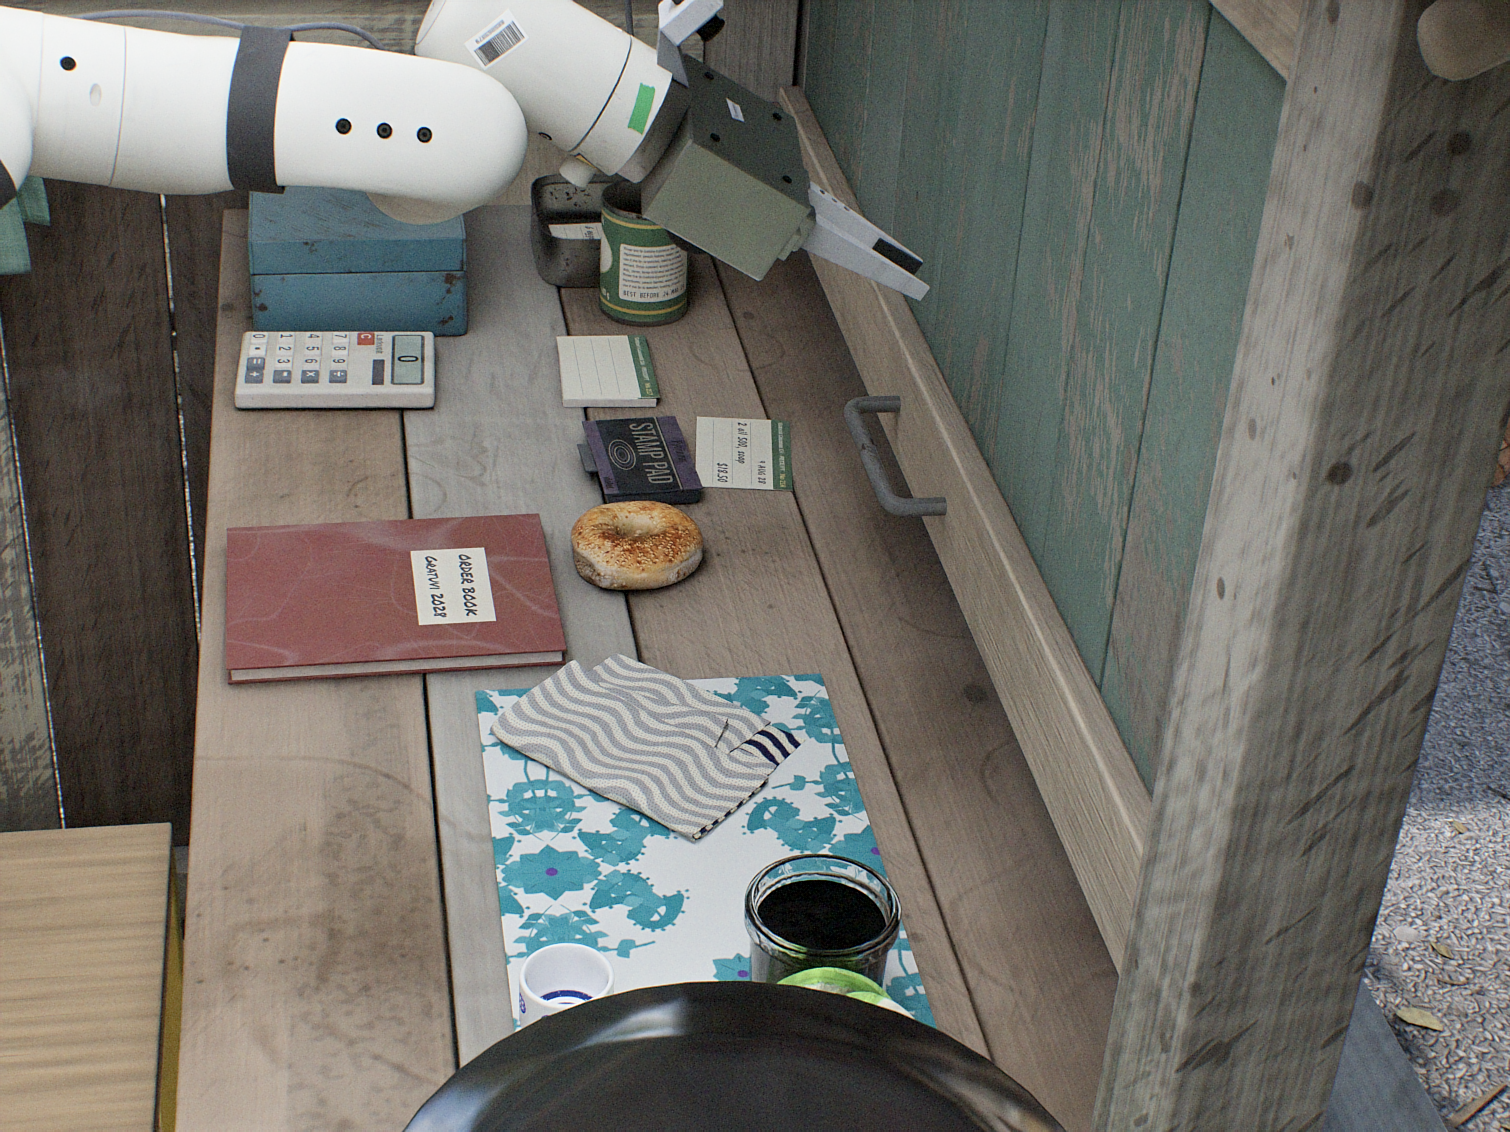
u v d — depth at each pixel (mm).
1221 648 943
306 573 1648
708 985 909
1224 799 946
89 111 1203
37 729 2495
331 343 1933
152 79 1214
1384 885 980
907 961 1367
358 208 1990
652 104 1314
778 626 1658
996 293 1551
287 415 1869
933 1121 886
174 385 2307
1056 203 1413
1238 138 1124
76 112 1201
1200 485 1195
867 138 1906
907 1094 894
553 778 1492
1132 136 1272
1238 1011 1005
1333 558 881
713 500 1798
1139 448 1289
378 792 1472
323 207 1987
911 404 1703
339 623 1598
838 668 1619
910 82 1756
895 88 1804
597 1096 889
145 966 1558
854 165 1954
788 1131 890
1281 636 897
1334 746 932
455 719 1542
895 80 1803
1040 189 1444
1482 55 748
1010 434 1533
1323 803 948
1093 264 1348
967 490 1560
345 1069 1269
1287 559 879
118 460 2340
